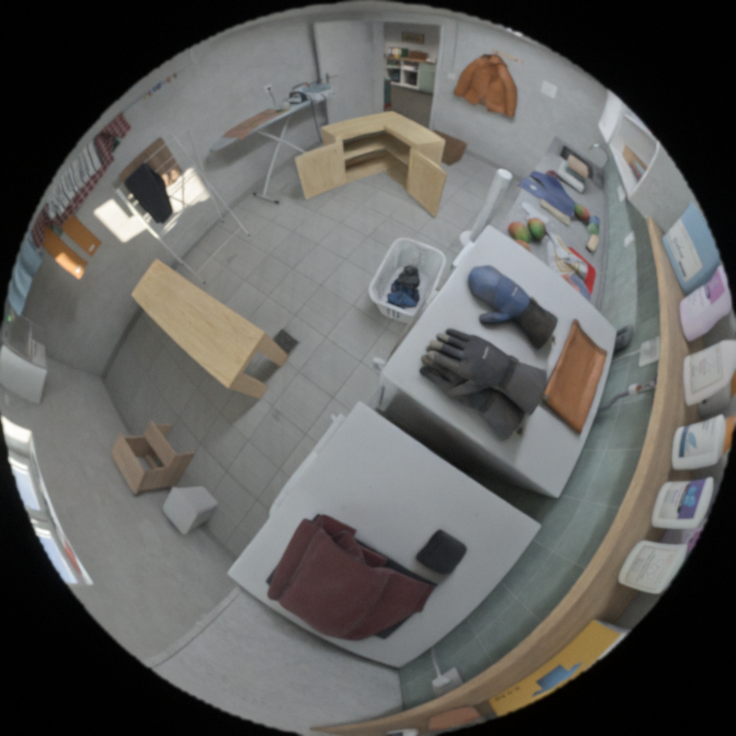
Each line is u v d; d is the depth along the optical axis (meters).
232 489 1.608
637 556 0.118
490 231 0.701
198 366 1.823
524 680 0.089
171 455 1.421
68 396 1.083
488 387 0.538
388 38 1.892
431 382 0.597
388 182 2.230
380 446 0.567
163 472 1.377
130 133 0.623
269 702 0.136
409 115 2.698
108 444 1.272
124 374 1.826
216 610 0.381
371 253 2.009
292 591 0.405
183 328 1.399
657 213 0.250
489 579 0.477
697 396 0.142
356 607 0.403
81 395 1.277
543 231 0.924
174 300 1.453
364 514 0.532
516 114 1.468
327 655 0.420
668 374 0.186
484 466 0.823
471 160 2.366
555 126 1.281
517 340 0.617
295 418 1.723
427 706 0.101
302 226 2.102
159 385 1.794
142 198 0.961
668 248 0.233
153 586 0.669
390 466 0.556
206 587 0.980
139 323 1.945
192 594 0.844
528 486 0.630
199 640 0.242
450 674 0.294
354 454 0.564
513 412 0.520
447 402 0.586
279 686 0.219
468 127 2.012
